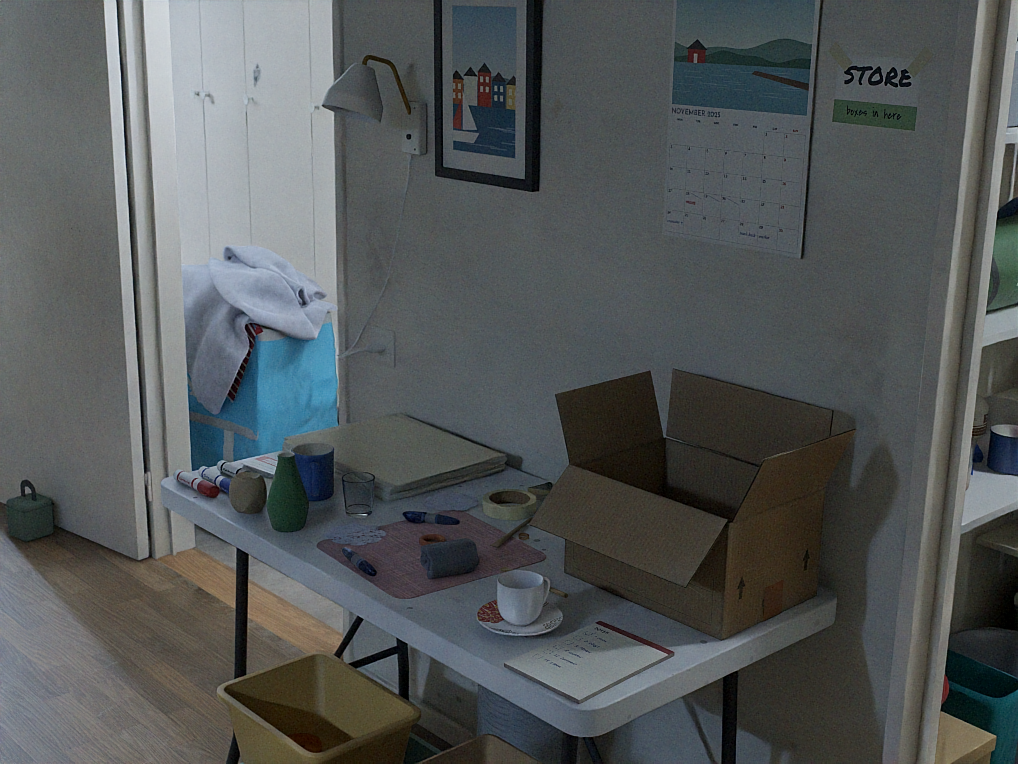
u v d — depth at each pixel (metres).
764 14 2.192
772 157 2.228
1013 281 2.447
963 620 3.393
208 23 6.160
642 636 2.093
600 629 2.096
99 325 4.047
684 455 2.401
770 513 2.098
